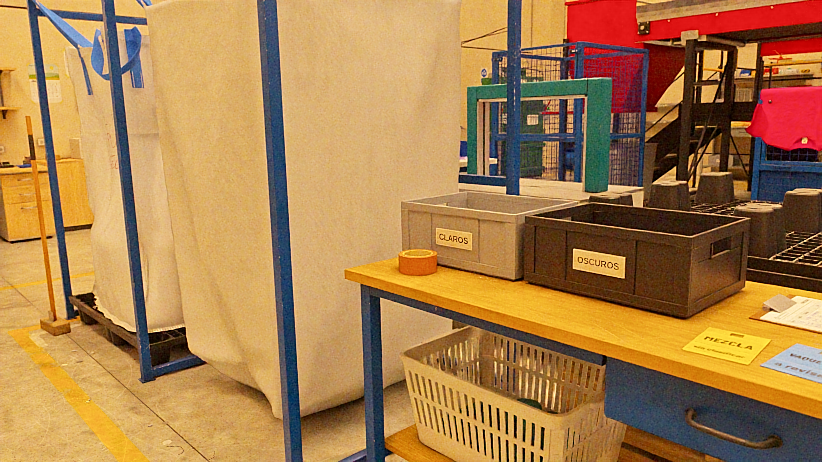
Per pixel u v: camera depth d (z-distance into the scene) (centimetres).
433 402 166.5
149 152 300.8
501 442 150.5
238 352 249.6
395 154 219.4
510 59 236.3
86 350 320.1
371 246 221.8
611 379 114.6
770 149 423.1
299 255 203.5
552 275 143.8
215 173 212.4
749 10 536.2
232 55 193.4
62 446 225.3
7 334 347.3
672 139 760.2
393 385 270.2
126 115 287.0
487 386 197.6
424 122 231.1
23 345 329.4
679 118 702.0
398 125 217.7
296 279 204.1
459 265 163.6
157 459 215.2
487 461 156.4
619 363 112.9
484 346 197.5
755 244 161.6
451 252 165.5
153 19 234.2
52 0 673.6
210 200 219.2
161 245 299.8
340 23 195.6
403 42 214.8
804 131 400.0
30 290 438.5
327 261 210.7
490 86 320.4
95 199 351.5
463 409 157.9
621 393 113.4
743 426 98.0
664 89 691.4
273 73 165.6
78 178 672.2
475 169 335.8
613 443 158.4
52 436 232.6
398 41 213.2
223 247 220.2
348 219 211.9
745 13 538.8
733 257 134.0
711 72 1057.7
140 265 271.9
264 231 208.7
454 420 162.5
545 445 139.6
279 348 181.0
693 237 118.0
